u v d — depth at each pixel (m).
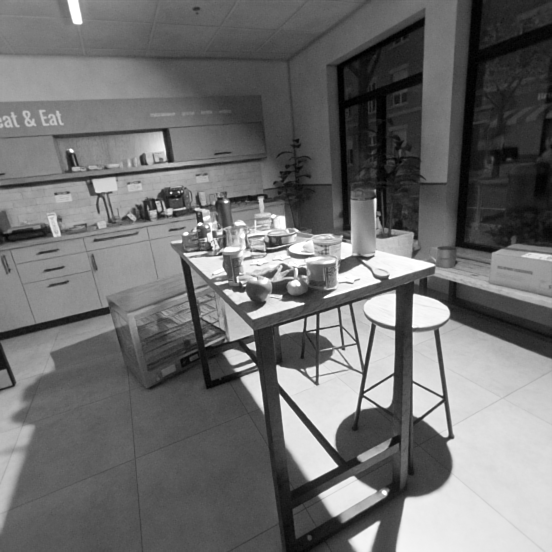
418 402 1.714
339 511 1.225
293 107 4.212
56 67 3.174
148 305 1.994
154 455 1.574
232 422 1.728
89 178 3.397
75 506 1.365
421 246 2.860
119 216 3.590
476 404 1.655
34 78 3.126
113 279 3.300
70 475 1.517
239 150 3.847
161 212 3.550
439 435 1.501
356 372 2.017
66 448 1.681
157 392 2.047
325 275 0.832
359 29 2.947
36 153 3.067
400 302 1.032
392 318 1.275
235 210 3.631
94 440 1.712
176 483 1.415
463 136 2.453
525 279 1.817
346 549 1.103
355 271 0.981
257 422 1.708
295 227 4.337
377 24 2.760
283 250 1.328
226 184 4.120
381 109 3.102
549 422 1.503
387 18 2.659
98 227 3.431
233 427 1.693
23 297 3.014
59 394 2.141
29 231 3.064
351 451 1.472
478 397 1.700
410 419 1.295
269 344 0.843
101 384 2.198
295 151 4.407
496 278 1.948
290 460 1.463
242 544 1.154
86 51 3.145
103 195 3.588
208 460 1.512
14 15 2.382
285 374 2.081
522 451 1.378
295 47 3.687
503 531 1.103
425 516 1.175
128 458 1.574
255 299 0.810
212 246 1.485
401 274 0.914
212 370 2.214
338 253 0.979
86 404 2.009
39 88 3.159
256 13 2.786
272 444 0.932
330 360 2.172
